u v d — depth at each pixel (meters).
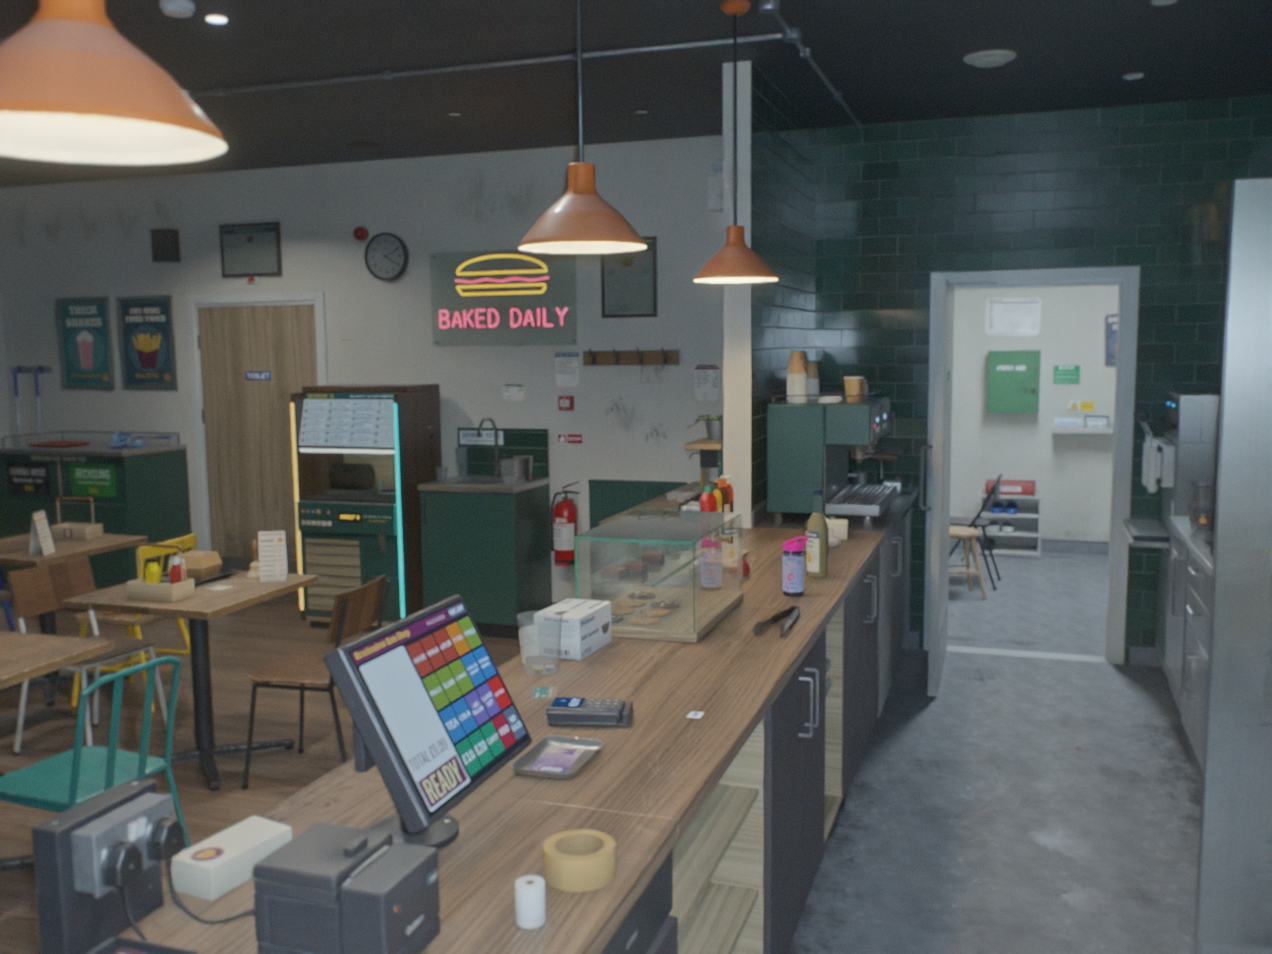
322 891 1.437
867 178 6.186
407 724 1.701
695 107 5.654
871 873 3.695
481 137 6.393
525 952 1.506
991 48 4.584
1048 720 5.164
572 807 1.978
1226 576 2.573
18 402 8.232
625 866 1.751
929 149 6.066
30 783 3.361
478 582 6.662
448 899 1.653
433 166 7.010
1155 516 5.920
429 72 4.774
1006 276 6.003
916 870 3.712
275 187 7.390
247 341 7.598
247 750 4.448
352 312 7.314
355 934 1.428
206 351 7.714
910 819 4.110
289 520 7.658
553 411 6.944
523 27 4.204
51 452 7.479
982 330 9.220
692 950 2.522
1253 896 2.635
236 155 6.888
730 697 2.584
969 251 6.062
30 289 8.140
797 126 5.736
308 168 7.294
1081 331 8.981
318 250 7.342
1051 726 5.083
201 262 7.643
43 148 1.343
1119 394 5.905
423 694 1.770
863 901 3.510
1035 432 9.181
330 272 7.332
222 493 7.809
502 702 1.954
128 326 7.890
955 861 3.773
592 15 4.062
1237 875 2.641
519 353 6.972
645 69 4.865
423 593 6.791
